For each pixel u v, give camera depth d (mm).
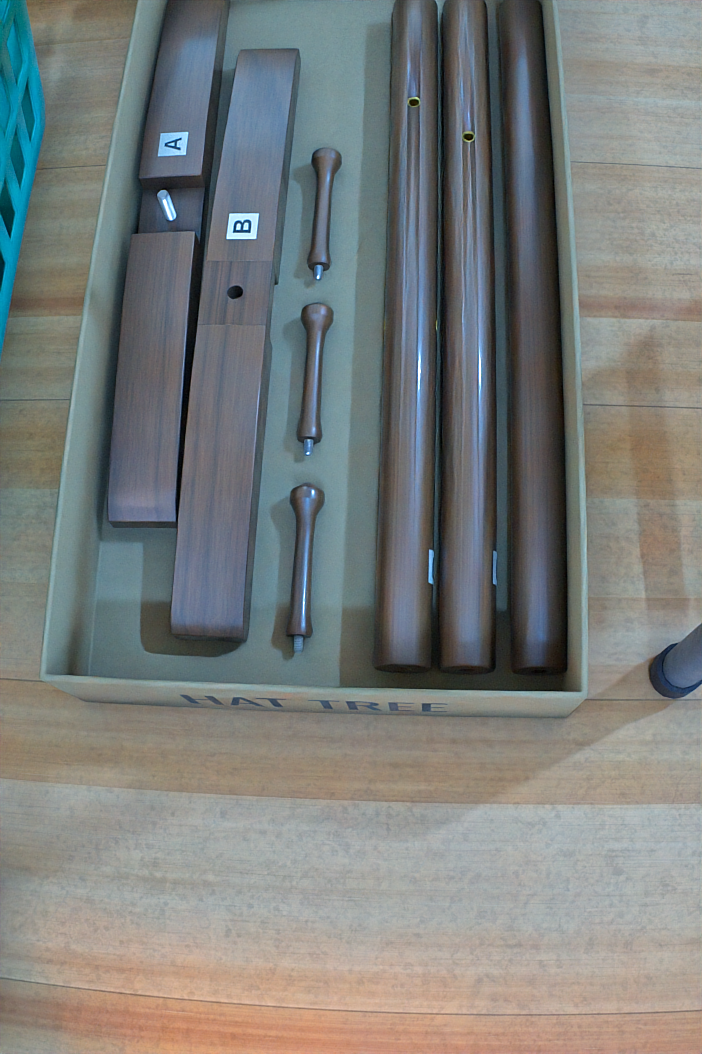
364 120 794
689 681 617
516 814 651
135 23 738
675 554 690
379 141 788
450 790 658
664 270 748
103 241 696
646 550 692
